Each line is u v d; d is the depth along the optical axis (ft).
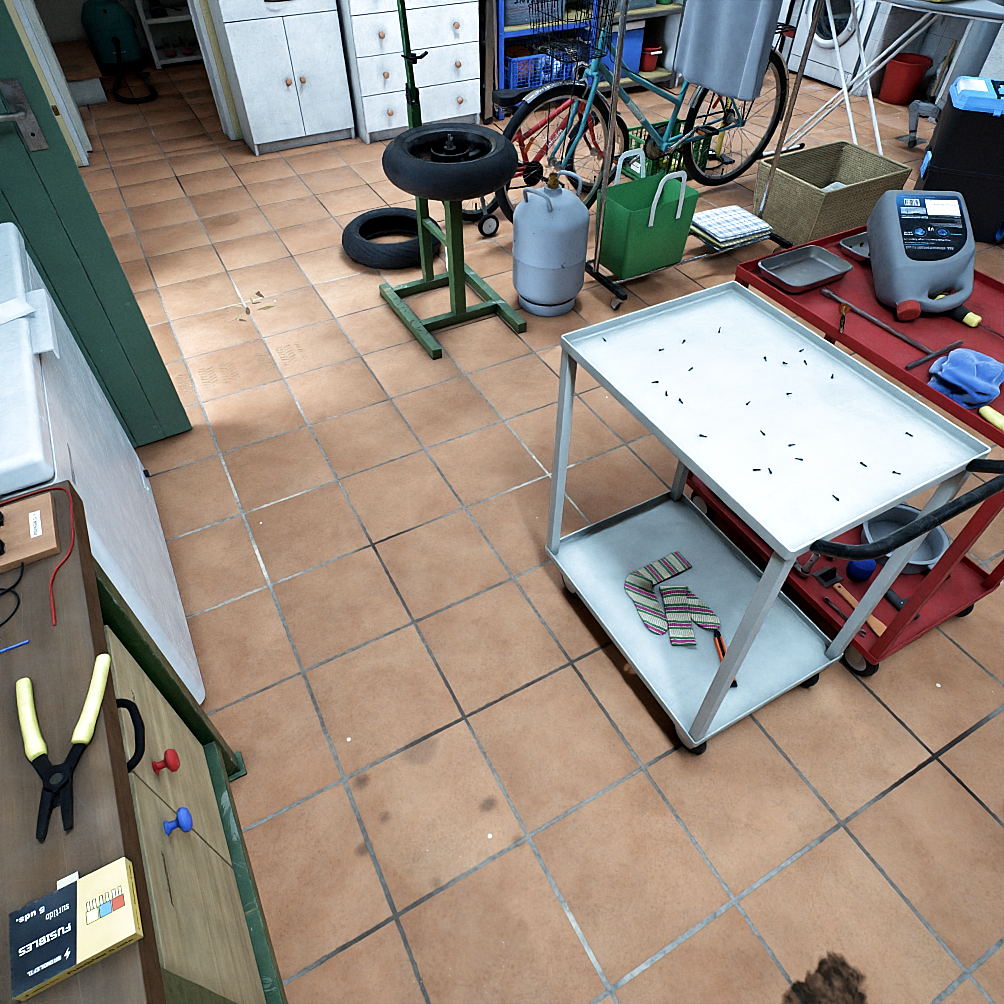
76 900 1.813
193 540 6.545
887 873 4.574
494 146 7.543
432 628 5.879
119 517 4.681
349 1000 4.087
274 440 7.537
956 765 5.078
